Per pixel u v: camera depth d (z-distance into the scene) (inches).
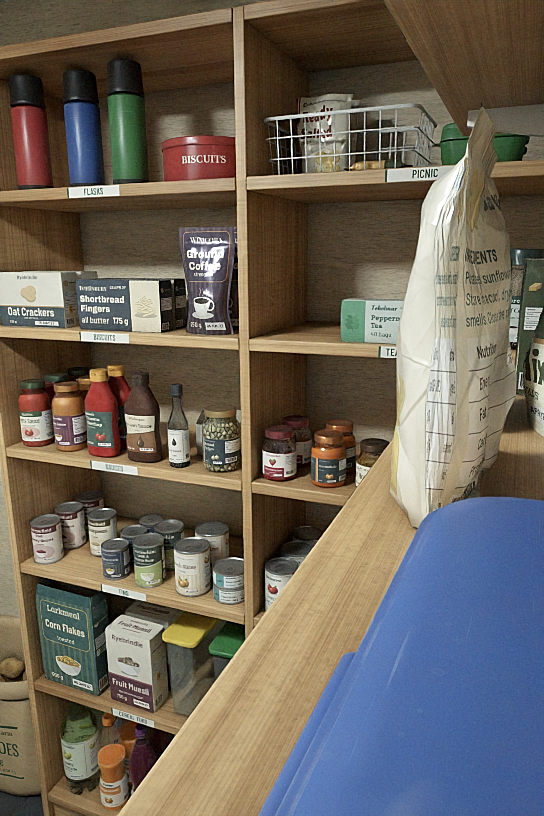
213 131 59.30
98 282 52.58
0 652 83.33
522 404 23.15
